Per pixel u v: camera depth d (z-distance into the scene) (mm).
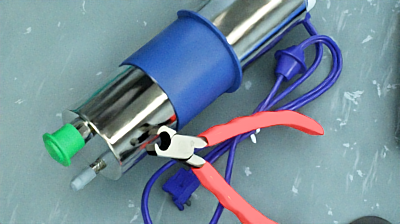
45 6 600
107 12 604
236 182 586
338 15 622
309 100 592
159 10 609
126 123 510
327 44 603
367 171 597
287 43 613
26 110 582
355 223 583
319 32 618
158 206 576
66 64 592
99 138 507
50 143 501
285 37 614
